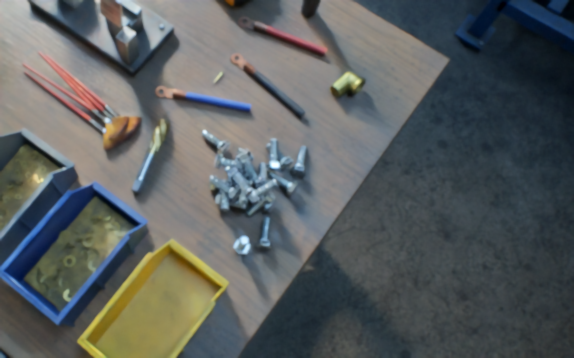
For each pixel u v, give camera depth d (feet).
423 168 5.709
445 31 6.237
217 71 2.727
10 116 2.657
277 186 2.345
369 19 2.817
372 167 2.559
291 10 2.839
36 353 2.304
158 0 2.865
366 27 2.802
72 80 2.702
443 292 5.300
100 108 2.643
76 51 2.771
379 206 5.581
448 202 5.589
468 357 5.107
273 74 2.719
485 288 5.309
